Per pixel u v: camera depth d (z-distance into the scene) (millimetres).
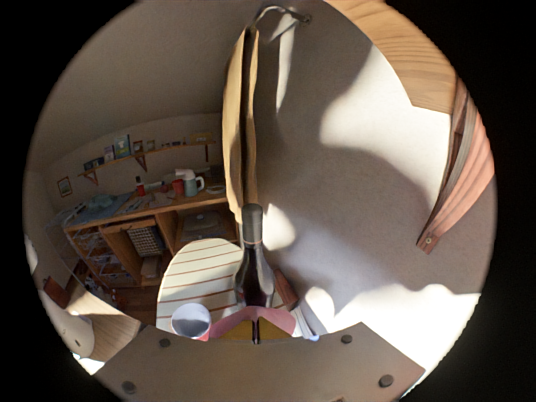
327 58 127
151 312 764
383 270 129
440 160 51
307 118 224
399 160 99
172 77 486
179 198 870
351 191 176
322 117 191
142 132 859
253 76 228
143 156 935
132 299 798
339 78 130
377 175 132
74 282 511
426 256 72
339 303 208
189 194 883
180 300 292
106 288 751
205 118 1061
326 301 245
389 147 107
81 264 746
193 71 500
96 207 607
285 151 319
